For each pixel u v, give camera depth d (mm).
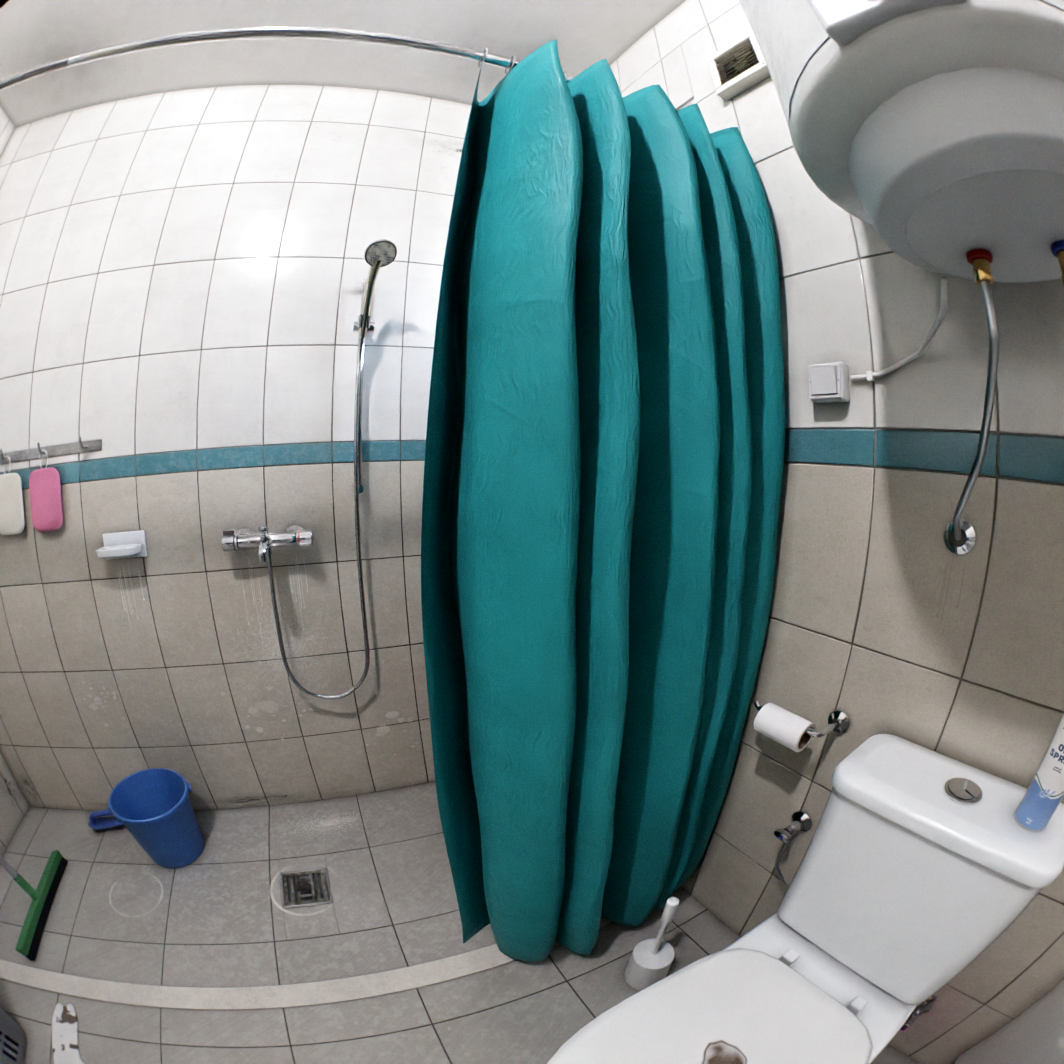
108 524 917
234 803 1173
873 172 232
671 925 860
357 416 1157
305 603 1240
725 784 850
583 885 673
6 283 554
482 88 1039
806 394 680
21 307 617
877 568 594
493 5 625
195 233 869
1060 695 311
